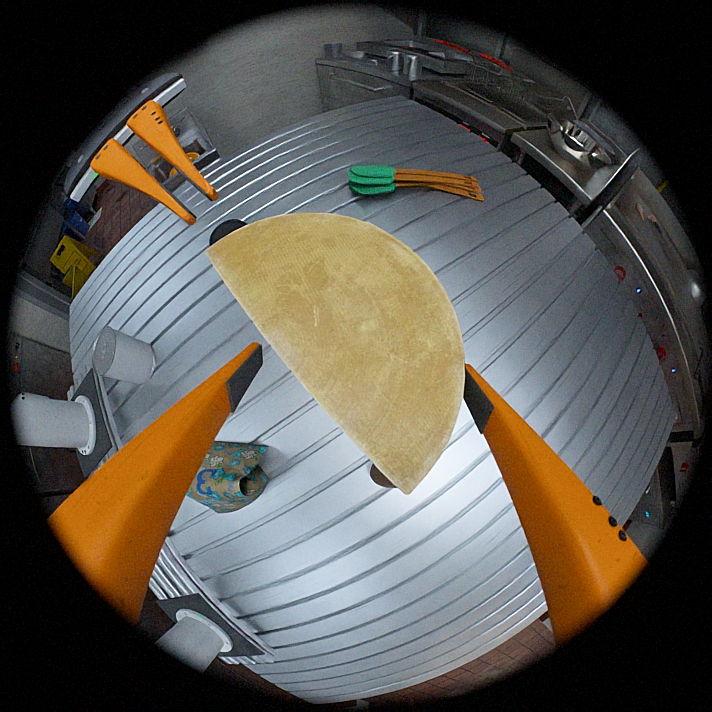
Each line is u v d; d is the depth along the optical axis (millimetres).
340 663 247
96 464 293
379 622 276
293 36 488
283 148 495
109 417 346
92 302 422
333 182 455
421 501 330
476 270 405
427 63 559
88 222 1742
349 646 265
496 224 428
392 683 217
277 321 94
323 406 86
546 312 387
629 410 342
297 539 329
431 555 308
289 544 327
